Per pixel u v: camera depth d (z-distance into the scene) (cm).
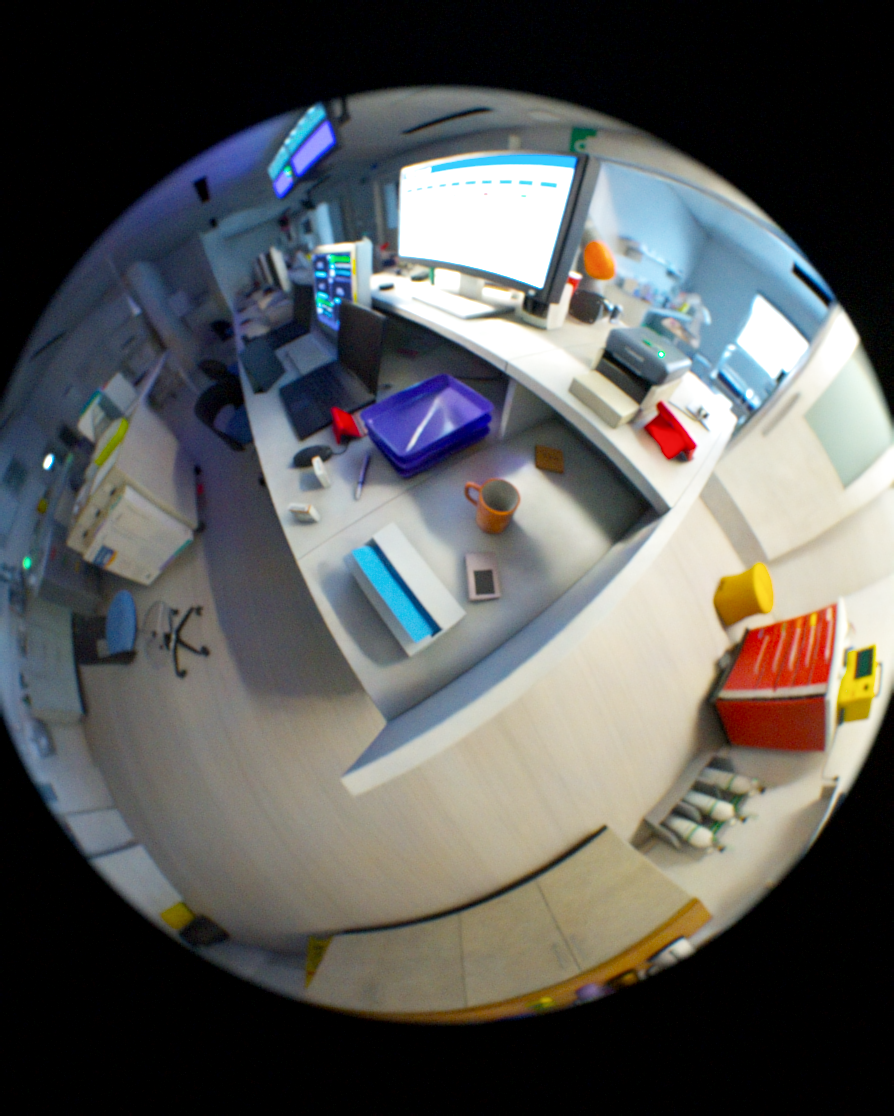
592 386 34.6
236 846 68.5
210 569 137.3
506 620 50.0
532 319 47.8
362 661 47.4
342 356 75.6
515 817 90.7
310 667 119.3
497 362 44.0
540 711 111.7
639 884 28.7
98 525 63.5
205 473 167.1
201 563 138.7
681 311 163.8
